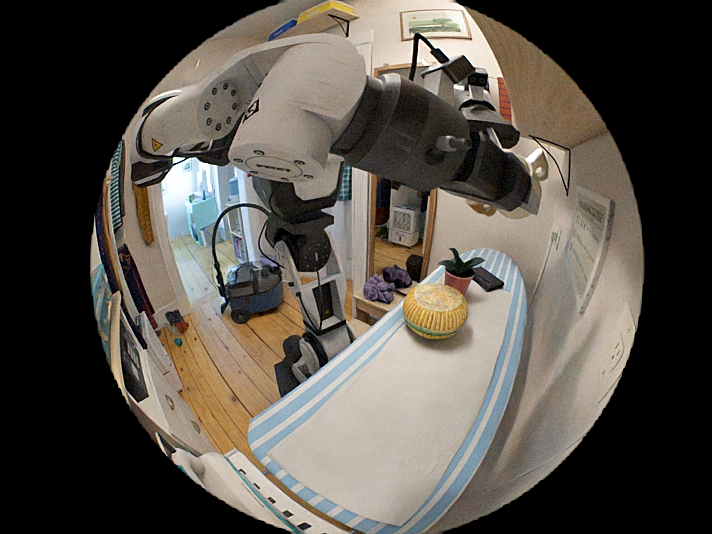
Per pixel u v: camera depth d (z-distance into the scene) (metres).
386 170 0.159
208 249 3.039
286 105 0.098
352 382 0.390
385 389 0.376
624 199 0.121
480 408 0.319
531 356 0.529
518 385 0.513
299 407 0.332
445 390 0.366
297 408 0.330
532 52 0.078
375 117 0.124
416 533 0.101
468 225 1.074
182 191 3.510
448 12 0.484
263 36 1.128
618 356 0.085
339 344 0.763
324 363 0.737
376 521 0.138
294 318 1.836
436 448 0.261
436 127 0.132
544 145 0.671
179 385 0.943
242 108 0.156
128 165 0.784
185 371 1.148
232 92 0.133
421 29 0.672
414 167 0.153
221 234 3.435
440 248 1.219
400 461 0.245
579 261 0.333
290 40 0.095
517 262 0.969
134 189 0.915
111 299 0.396
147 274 1.278
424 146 0.138
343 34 0.929
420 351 0.458
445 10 0.478
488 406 0.320
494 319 0.538
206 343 1.449
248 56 0.098
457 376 0.393
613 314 0.140
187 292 2.016
